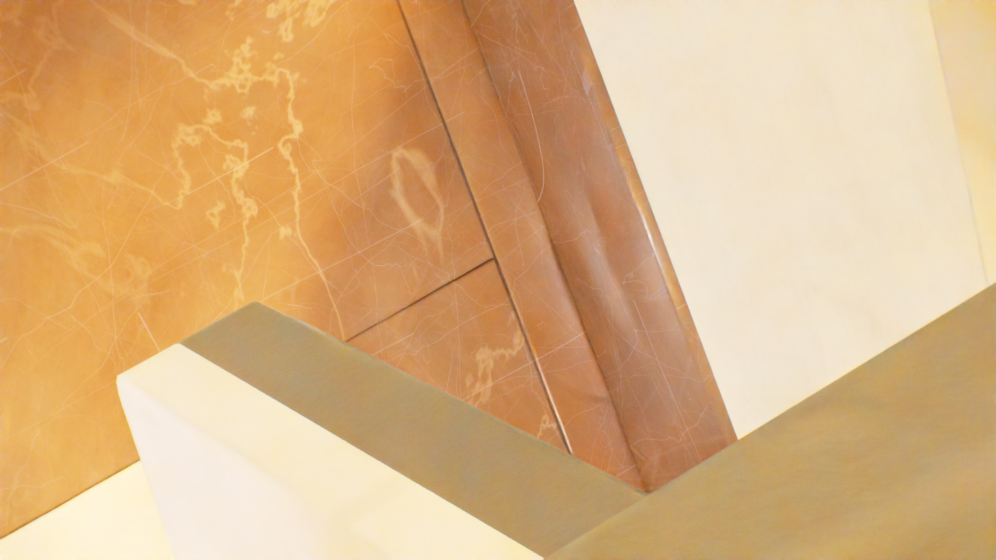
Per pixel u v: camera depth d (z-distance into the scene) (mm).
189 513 122
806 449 64
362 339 1271
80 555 1191
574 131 1277
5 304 1186
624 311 1297
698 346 1266
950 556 58
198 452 115
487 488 96
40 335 1192
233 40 1254
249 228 1248
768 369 1233
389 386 109
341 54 1282
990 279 147
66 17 1215
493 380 1303
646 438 1321
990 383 64
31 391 1187
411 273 1288
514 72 1300
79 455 1195
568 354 1326
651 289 1272
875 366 66
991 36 137
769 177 1183
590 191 1284
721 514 63
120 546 1201
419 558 93
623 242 1277
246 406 113
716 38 1178
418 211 1293
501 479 97
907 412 64
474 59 1318
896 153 1110
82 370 1200
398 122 1293
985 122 141
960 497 60
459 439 101
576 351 1328
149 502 1210
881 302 1151
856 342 1175
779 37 1143
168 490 124
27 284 1192
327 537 101
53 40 1210
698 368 1265
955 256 1103
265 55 1262
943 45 142
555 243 1324
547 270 1325
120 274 1214
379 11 1294
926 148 1094
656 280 1267
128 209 1219
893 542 59
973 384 64
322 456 105
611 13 1233
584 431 1326
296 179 1263
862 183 1134
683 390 1281
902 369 65
